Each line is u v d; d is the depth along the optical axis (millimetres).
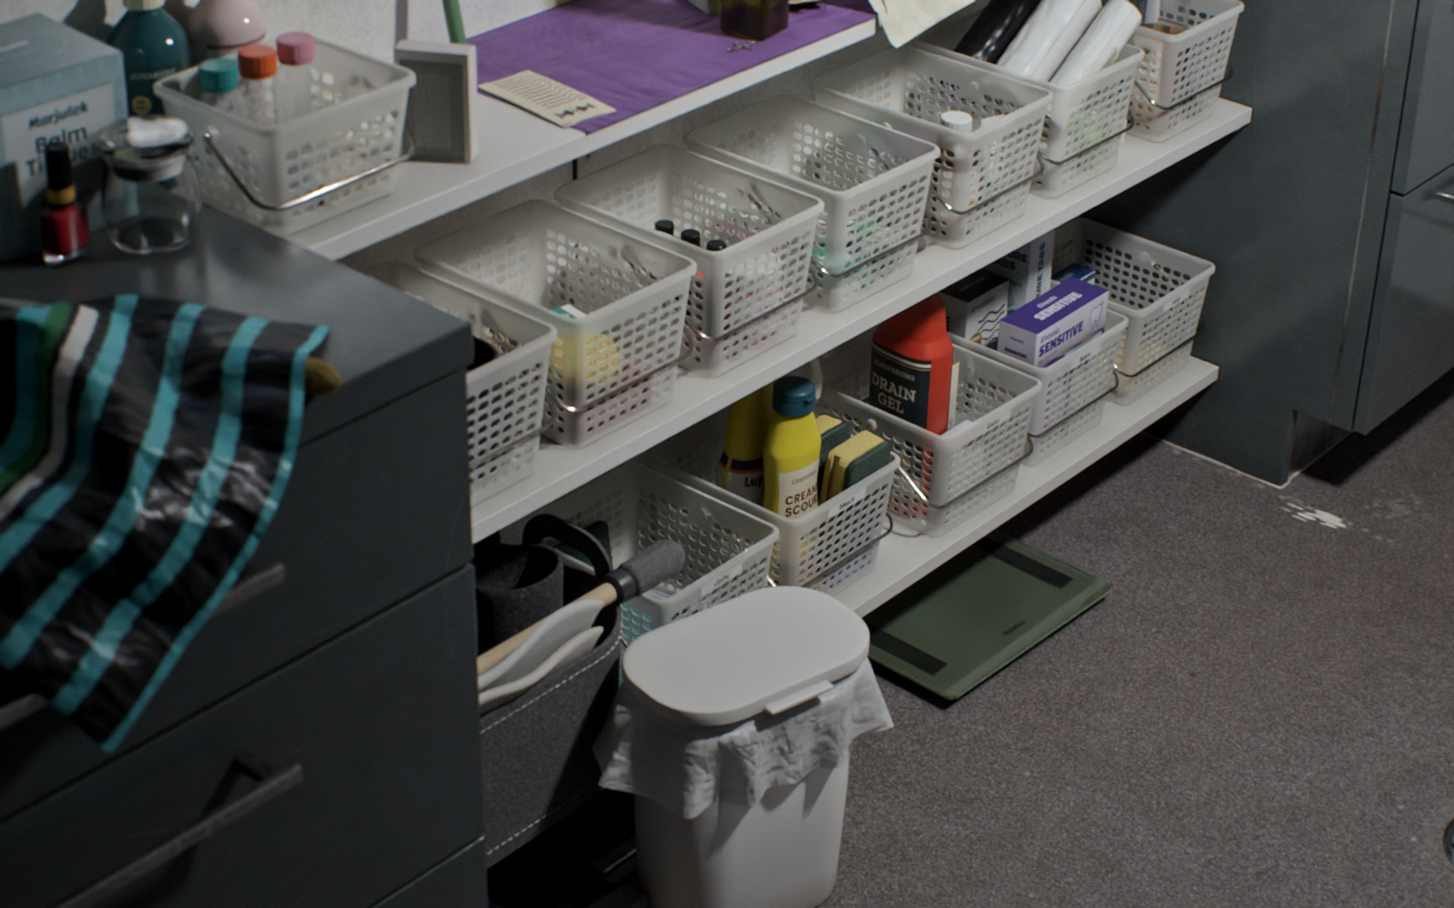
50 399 1459
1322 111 2817
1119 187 2693
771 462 2467
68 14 1826
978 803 2510
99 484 1427
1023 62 2617
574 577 2300
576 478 2131
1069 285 2848
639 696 2169
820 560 2591
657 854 2252
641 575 2246
